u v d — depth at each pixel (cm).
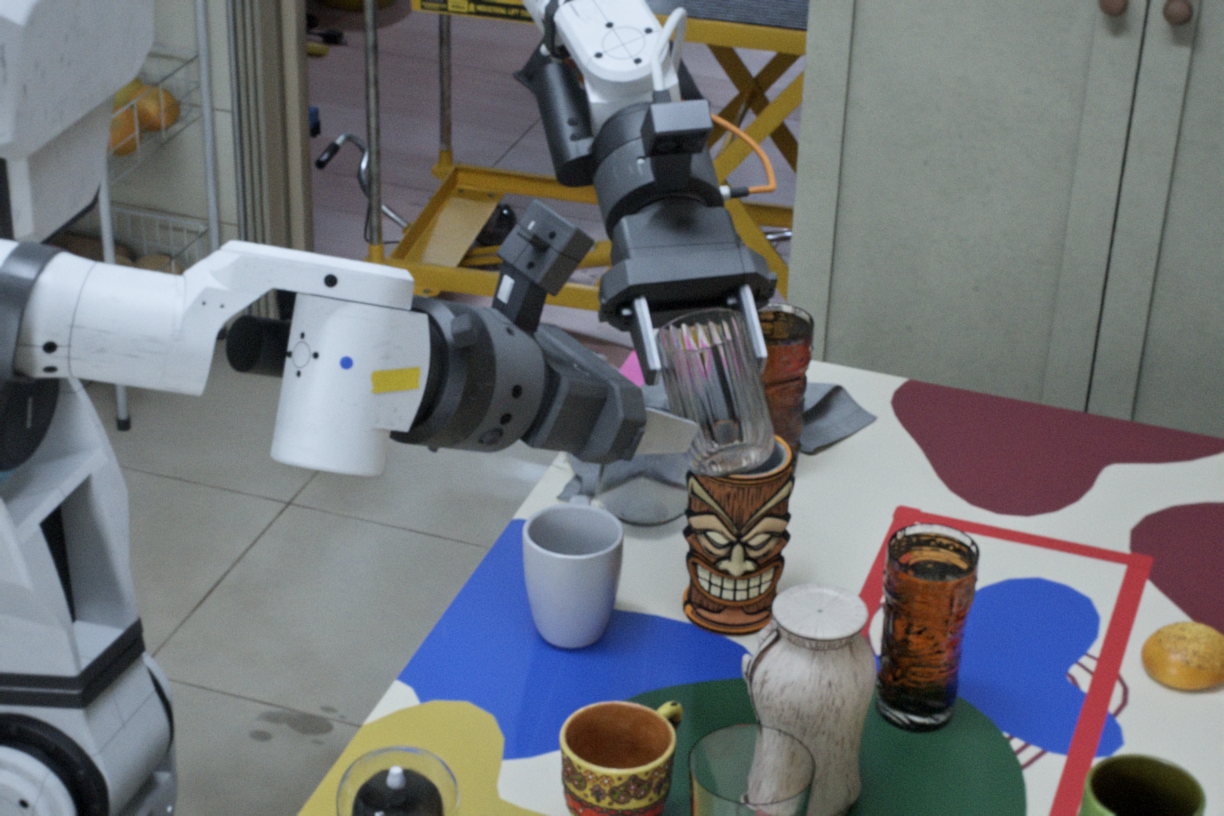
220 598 333.6
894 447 232.6
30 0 161.0
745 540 198.9
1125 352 298.7
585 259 404.5
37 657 194.5
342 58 506.1
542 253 142.4
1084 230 292.8
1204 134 282.9
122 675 201.6
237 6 369.2
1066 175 291.0
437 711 194.2
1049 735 194.1
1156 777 164.4
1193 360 297.0
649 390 240.2
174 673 318.3
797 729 177.5
